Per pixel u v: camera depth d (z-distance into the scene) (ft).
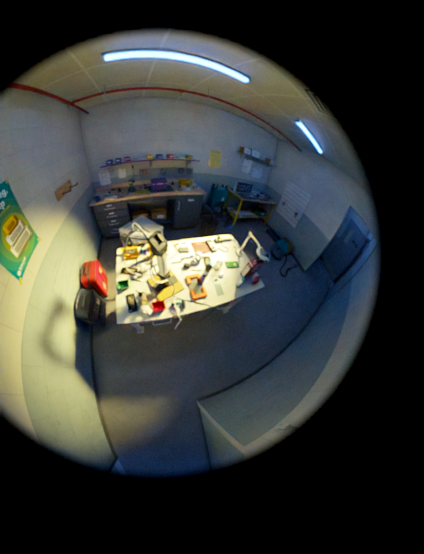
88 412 1.558
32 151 1.639
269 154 6.068
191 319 5.090
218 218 10.250
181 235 8.738
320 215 3.669
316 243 4.462
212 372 3.396
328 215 2.907
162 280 2.907
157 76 1.453
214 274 3.514
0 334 0.744
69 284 3.920
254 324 4.490
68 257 4.142
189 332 4.706
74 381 2.106
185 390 2.994
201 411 1.972
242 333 4.331
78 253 5.005
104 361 3.810
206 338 4.453
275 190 7.630
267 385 1.472
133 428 1.631
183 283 3.372
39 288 2.353
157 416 2.165
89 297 4.075
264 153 6.103
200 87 1.965
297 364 1.286
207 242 4.302
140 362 3.899
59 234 3.646
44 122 1.496
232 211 9.596
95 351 4.064
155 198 6.935
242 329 4.458
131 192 6.949
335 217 2.284
